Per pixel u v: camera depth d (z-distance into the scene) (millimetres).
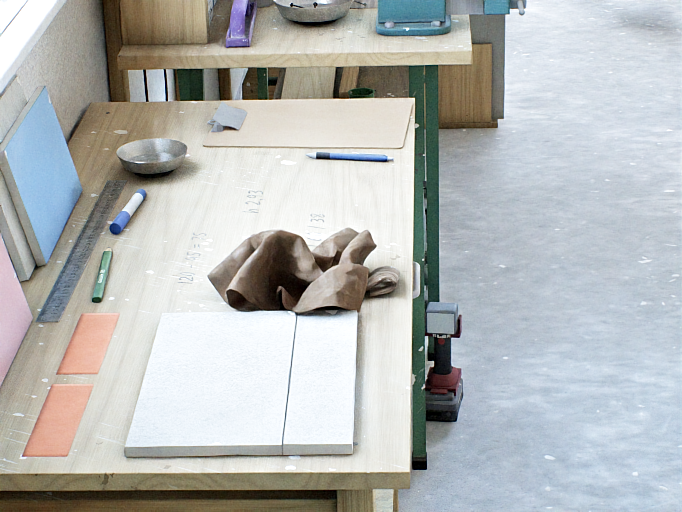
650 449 3486
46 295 2300
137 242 2456
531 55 5954
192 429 1929
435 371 3640
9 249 2324
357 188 2624
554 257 4375
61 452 1916
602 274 4271
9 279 2176
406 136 2831
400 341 2144
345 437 1903
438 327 3581
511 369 3822
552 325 4018
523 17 6389
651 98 5496
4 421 1985
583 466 3432
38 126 2499
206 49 3104
